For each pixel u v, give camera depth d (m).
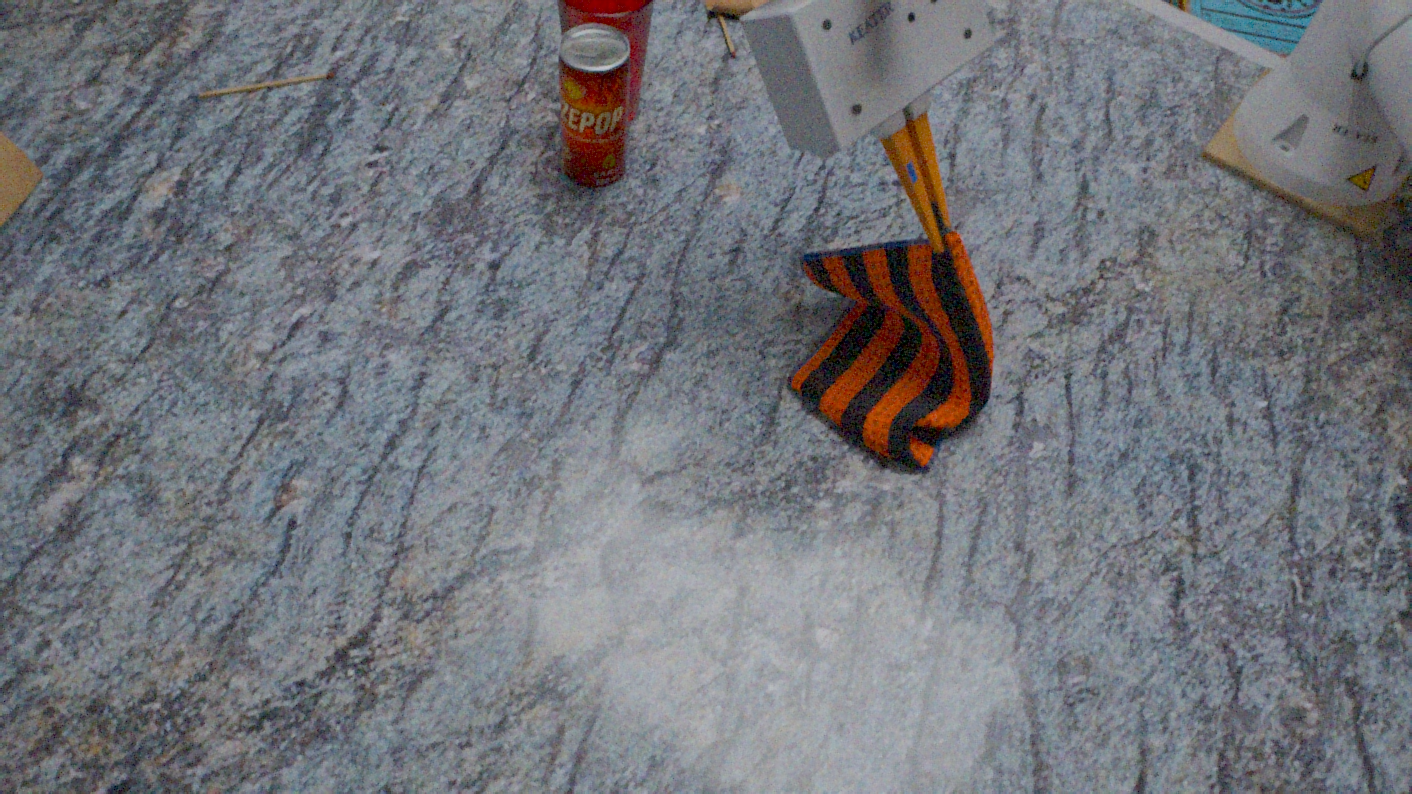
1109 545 0.801
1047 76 1.093
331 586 0.739
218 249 0.893
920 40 0.706
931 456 0.825
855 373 0.864
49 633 0.707
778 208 0.965
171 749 0.673
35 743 0.669
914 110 0.735
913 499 0.810
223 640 0.713
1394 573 0.805
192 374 0.824
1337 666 0.761
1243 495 0.833
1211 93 1.097
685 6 1.112
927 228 0.770
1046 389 0.876
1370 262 0.981
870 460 0.826
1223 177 1.029
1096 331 0.913
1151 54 1.125
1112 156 1.034
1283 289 0.955
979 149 1.026
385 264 0.897
